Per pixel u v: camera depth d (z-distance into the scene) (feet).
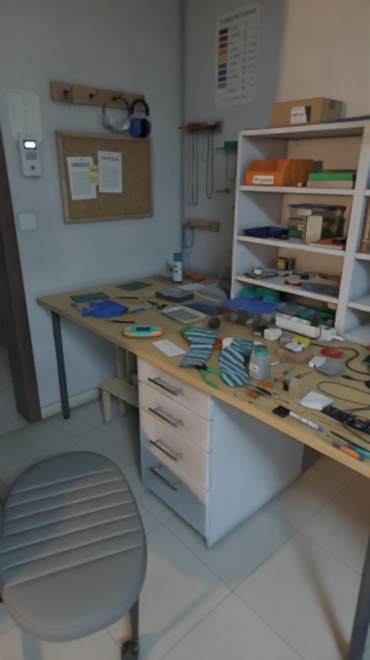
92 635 4.542
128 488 4.871
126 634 4.549
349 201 6.425
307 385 4.514
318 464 7.109
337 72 6.218
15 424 8.164
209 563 5.334
